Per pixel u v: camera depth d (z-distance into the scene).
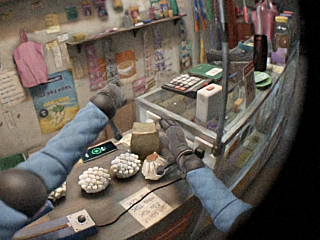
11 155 1.762
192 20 2.196
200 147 0.583
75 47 1.807
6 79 1.669
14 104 1.718
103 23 1.852
